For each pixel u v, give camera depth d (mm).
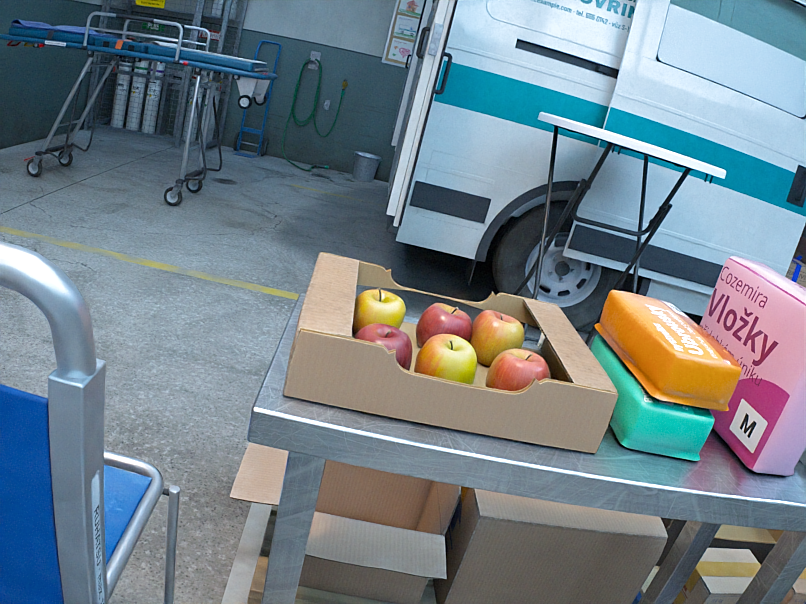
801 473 680
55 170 4064
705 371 617
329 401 593
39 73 4561
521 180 2998
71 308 318
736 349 722
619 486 590
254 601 1124
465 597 1131
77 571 394
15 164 3990
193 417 1838
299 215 4379
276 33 5967
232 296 2767
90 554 393
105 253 2868
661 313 719
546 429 610
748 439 670
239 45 6007
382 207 5276
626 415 656
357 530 1067
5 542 390
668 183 2904
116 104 6007
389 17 5910
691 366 615
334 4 5865
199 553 1340
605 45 2768
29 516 379
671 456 651
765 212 2943
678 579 955
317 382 586
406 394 592
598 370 643
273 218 4147
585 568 1115
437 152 2955
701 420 635
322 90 6175
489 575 1111
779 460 644
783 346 641
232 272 3042
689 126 2801
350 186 5825
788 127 2788
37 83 4579
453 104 2872
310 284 680
